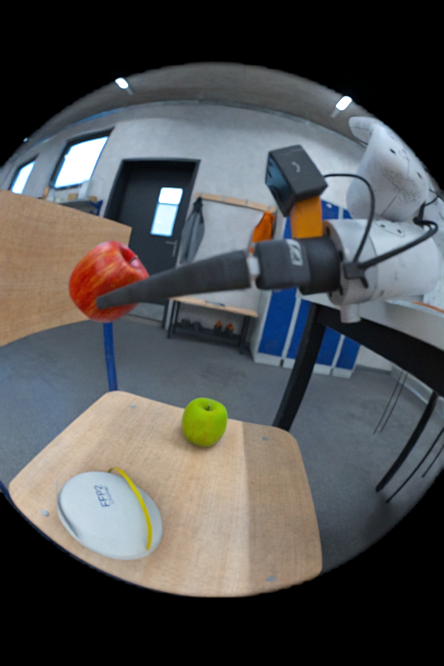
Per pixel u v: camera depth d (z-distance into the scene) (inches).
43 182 90.69
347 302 6.37
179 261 95.30
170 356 76.14
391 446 38.81
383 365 106.30
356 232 5.37
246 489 10.33
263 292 94.63
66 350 59.67
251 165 88.29
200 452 12.92
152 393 51.00
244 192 91.95
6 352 44.56
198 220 91.65
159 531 6.14
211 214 95.20
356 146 71.14
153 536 5.65
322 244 6.02
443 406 52.33
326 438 43.71
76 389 43.12
